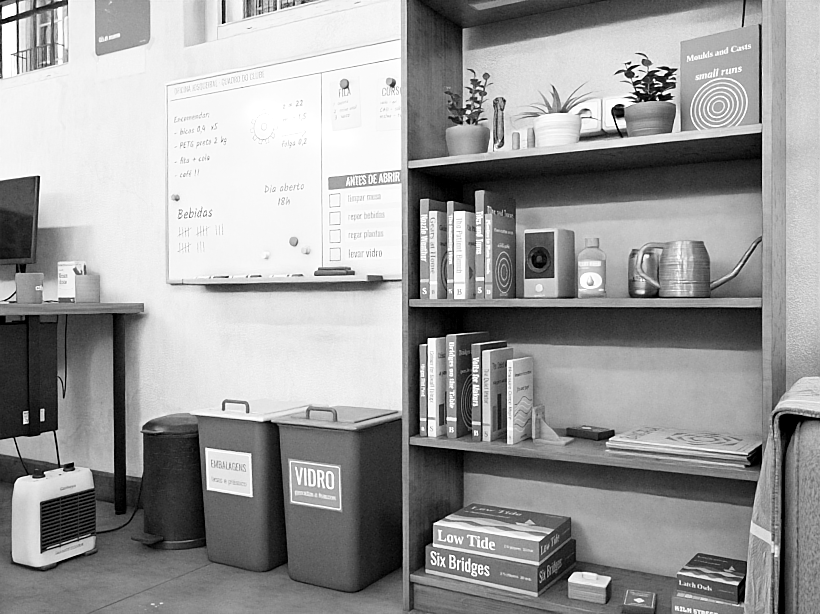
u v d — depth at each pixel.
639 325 1.870
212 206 2.587
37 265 3.094
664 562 1.845
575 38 1.972
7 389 2.462
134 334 2.812
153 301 2.760
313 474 2.013
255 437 2.108
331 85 2.335
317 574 2.024
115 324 2.701
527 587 1.729
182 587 2.025
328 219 2.347
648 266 1.775
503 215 1.881
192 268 2.636
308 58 2.379
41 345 2.563
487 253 1.780
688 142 1.554
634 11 1.897
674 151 1.650
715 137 1.506
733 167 1.760
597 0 1.907
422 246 1.866
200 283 2.508
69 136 2.986
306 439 2.019
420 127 1.905
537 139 1.793
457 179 2.028
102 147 2.890
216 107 2.573
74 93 2.968
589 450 1.687
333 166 2.335
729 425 1.769
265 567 2.134
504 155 1.729
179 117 2.660
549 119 1.751
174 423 2.349
